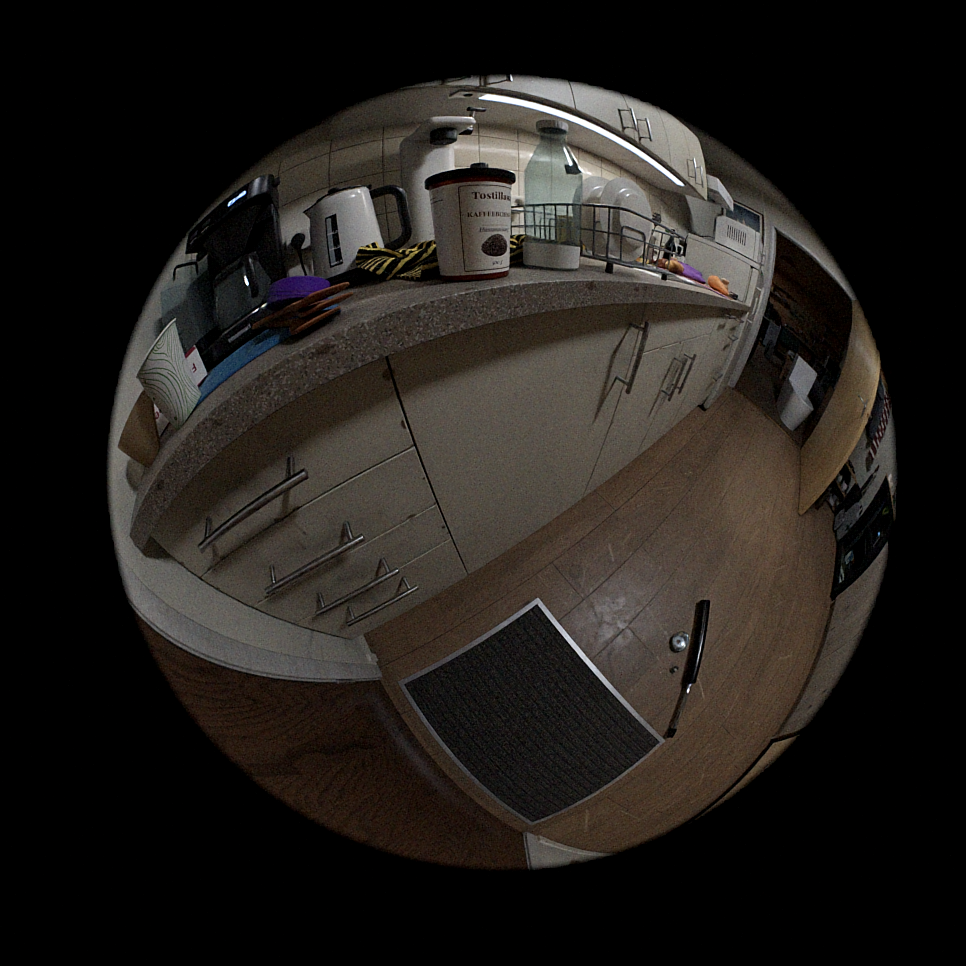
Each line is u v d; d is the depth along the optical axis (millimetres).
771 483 1143
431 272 256
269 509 242
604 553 971
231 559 226
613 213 256
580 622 809
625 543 992
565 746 517
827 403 937
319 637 497
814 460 964
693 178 314
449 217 173
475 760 491
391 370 251
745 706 405
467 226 180
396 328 186
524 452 506
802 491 1020
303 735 190
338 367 177
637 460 1274
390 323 180
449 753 505
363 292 265
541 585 904
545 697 646
